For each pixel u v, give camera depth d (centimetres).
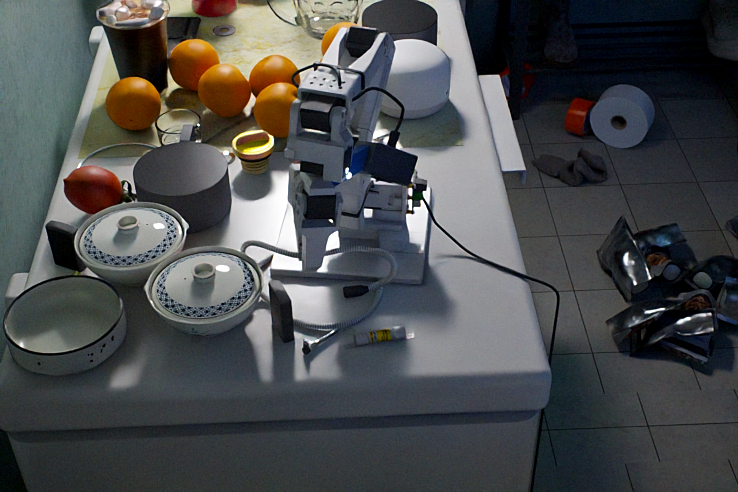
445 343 108.0
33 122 158.0
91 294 112.1
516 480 114.6
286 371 105.2
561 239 255.1
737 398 215.0
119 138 137.7
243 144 129.2
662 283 242.3
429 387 104.6
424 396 105.2
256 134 129.2
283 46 156.2
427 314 111.3
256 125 139.8
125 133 138.6
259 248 120.1
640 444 206.0
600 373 220.7
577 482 199.1
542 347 107.8
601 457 203.6
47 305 111.5
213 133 138.4
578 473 200.7
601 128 283.9
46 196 163.5
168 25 158.6
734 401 214.4
